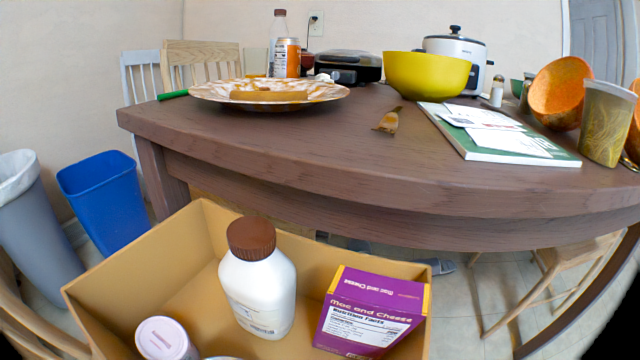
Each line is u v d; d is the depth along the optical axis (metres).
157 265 0.224
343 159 0.166
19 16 0.297
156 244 0.229
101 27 0.725
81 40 0.639
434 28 0.765
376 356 0.146
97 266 0.140
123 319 0.143
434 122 0.267
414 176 0.139
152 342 0.115
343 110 0.321
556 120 0.210
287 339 0.203
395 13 0.810
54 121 0.559
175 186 0.329
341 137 0.213
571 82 0.223
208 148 0.200
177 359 0.106
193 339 0.176
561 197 0.087
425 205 0.137
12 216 0.178
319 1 0.911
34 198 0.287
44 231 0.290
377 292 0.140
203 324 0.206
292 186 0.174
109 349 0.066
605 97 0.086
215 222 0.316
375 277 0.156
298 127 0.238
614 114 0.071
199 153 0.207
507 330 0.269
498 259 0.629
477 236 0.160
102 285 0.136
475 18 0.682
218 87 0.380
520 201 0.106
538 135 0.195
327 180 0.161
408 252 0.821
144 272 0.201
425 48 0.599
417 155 0.173
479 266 0.635
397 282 0.147
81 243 0.585
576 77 0.205
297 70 0.530
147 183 0.317
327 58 0.546
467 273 0.621
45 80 0.497
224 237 0.317
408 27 0.805
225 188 0.263
